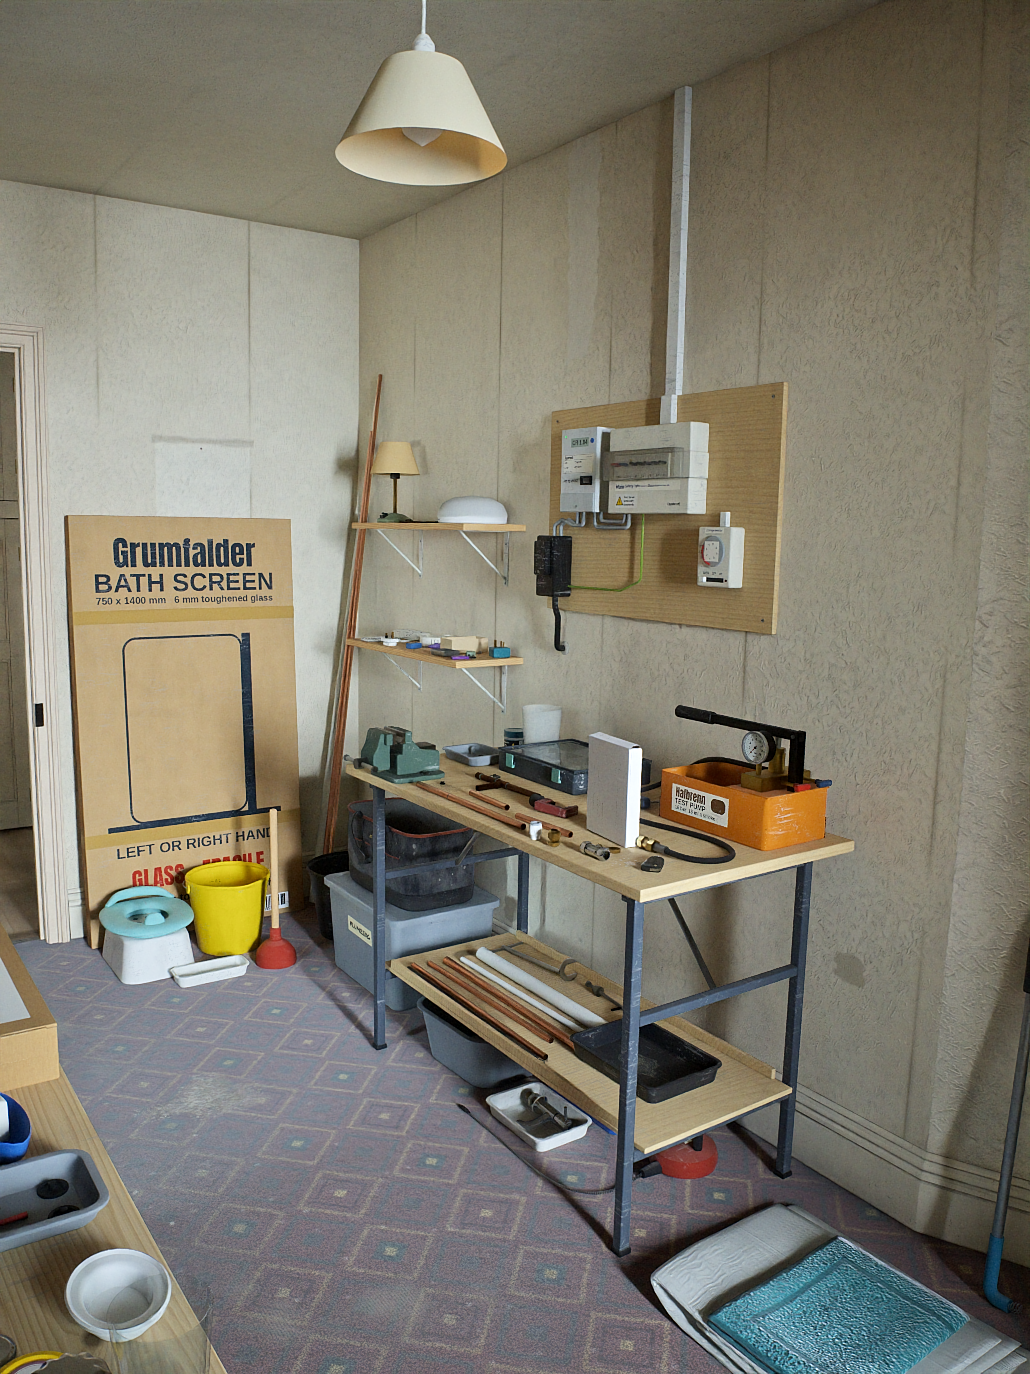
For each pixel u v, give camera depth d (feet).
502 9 7.213
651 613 9.202
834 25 7.273
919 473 7.013
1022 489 6.516
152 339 12.007
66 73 8.285
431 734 12.571
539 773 9.028
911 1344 6.102
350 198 11.558
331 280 13.124
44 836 11.998
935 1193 7.212
